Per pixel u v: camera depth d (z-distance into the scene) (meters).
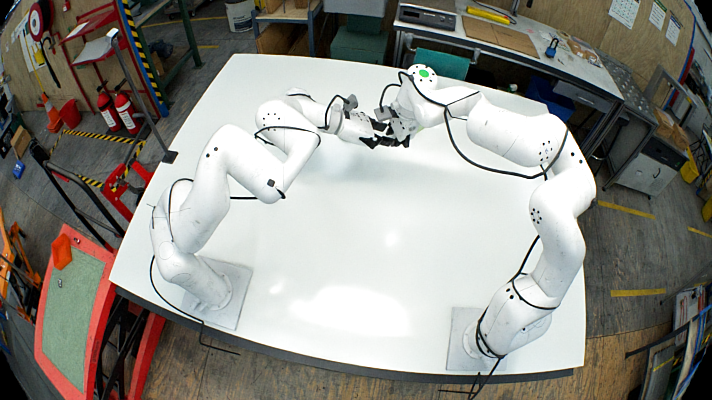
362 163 1.150
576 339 0.782
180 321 0.802
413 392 1.309
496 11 1.678
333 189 1.085
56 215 1.690
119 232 0.989
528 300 0.461
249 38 2.931
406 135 0.850
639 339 1.300
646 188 1.891
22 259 1.168
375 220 1.026
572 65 1.406
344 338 0.817
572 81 1.399
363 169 1.135
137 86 1.990
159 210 0.616
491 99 1.402
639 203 1.983
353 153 1.174
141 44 1.756
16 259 1.118
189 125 1.238
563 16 1.645
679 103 2.873
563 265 0.420
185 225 0.538
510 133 0.473
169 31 3.175
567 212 0.392
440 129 1.264
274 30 1.753
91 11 1.316
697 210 1.969
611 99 1.375
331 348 0.799
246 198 0.682
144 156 2.043
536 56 1.372
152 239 0.613
